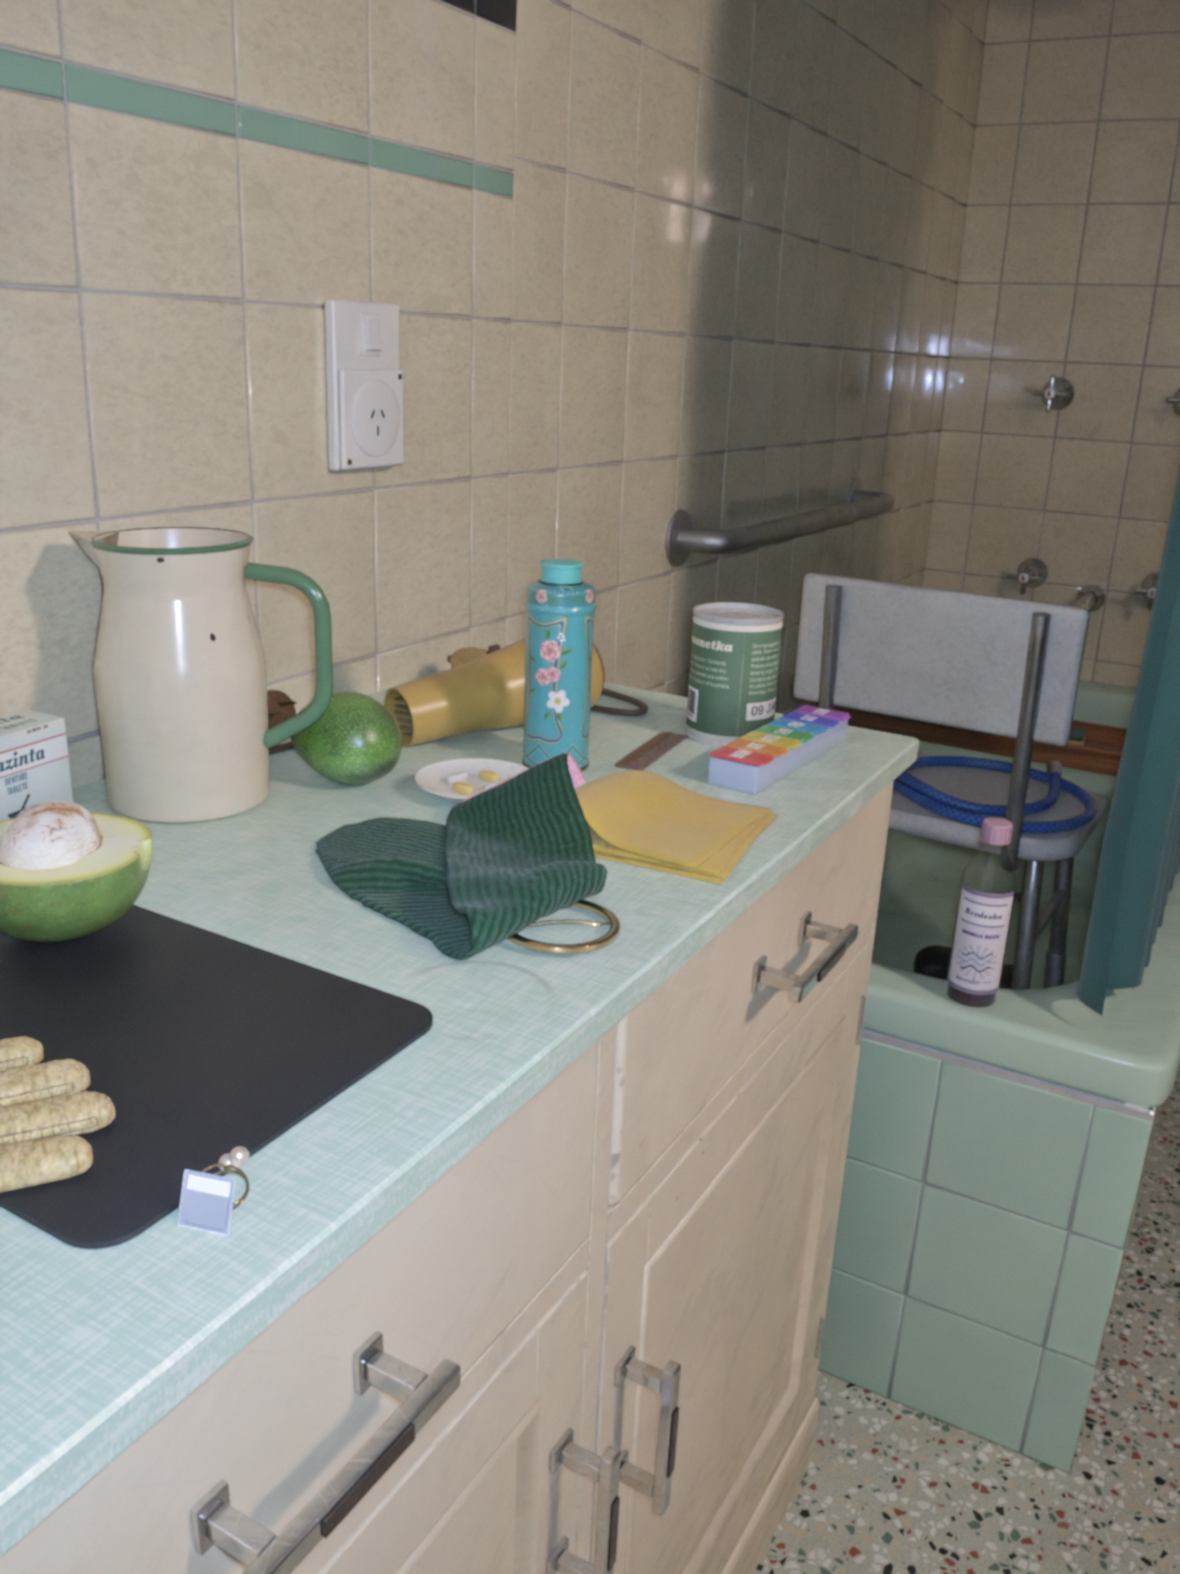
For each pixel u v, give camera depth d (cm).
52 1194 46.5
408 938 69.0
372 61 102.2
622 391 149.1
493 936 65.8
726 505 181.8
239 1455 45.6
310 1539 43.6
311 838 82.6
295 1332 47.2
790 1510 130.5
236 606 83.1
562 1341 70.3
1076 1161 125.5
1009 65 248.1
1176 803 133.0
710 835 83.7
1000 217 256.7
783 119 173.5
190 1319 41.2
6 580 82.5
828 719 105.3
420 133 109.1
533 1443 69.2
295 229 98.7
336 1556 53.6
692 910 73.8
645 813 86.2
